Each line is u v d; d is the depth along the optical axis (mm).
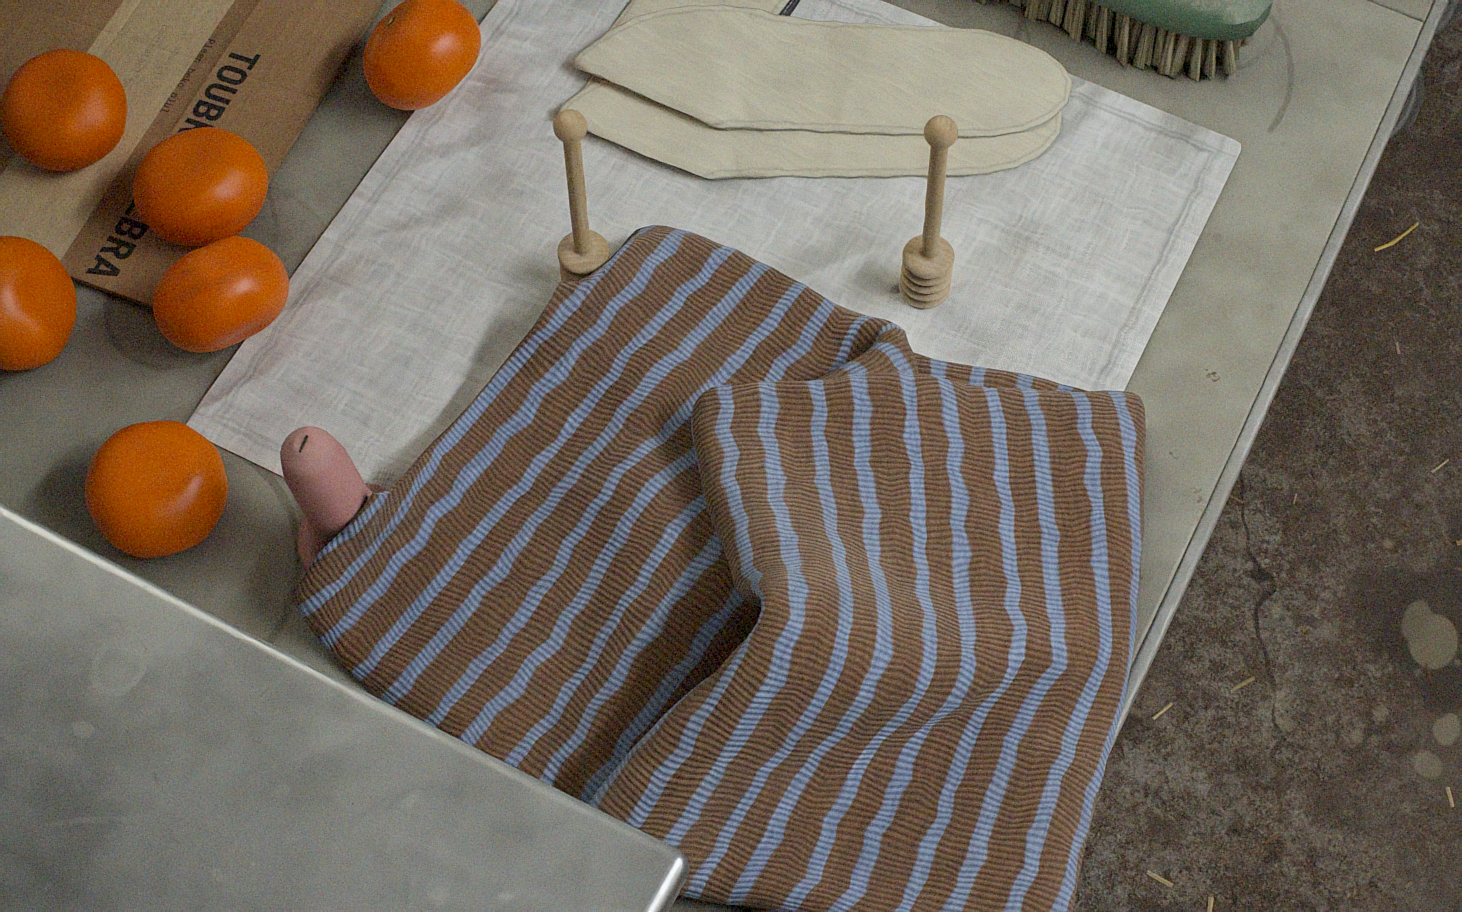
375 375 824
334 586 752
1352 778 1683
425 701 752
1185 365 825
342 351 829
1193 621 1750
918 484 761
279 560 788
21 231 856
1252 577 1769
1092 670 737
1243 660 1733
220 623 506
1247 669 1729
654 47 890
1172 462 805
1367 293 1903
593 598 766
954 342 829
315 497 720
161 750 490
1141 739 1702
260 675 499
